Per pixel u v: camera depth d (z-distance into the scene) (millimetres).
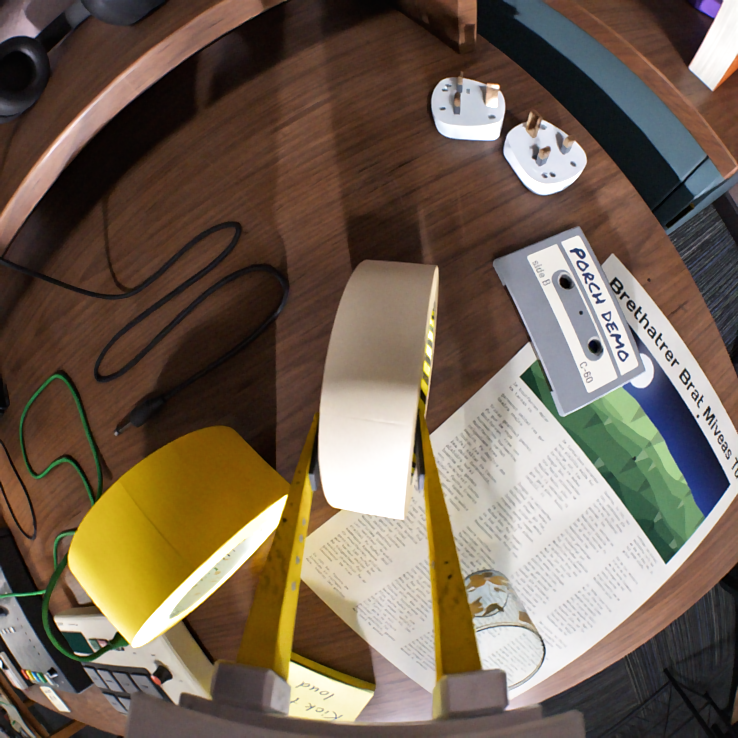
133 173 289
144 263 275
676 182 230
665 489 197
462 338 229
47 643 240
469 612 79
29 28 118
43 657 231
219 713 52
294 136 260
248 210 261
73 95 131
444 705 57
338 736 51
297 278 249
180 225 271
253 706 56
